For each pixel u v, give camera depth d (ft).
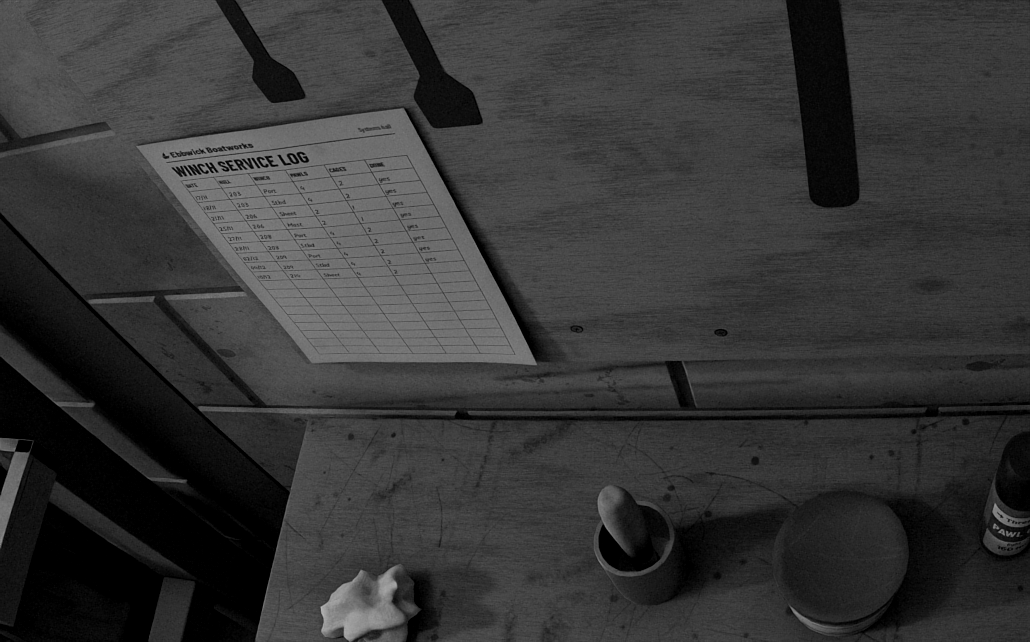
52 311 3.234
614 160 2.090
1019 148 1.828
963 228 2.070
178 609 4.456
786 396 2.949
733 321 2.530
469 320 2.687
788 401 2.972
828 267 2.277
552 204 2.247
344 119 2.091
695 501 2.865
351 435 3.315
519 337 2.716
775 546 2.496
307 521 3.191
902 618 2.506
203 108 2.126
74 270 2.965
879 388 2.830
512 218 2.313
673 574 2.640
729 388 2.959
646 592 2.649
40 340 3.451
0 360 3.369
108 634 5.725
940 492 2.653
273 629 3.020
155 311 3.099
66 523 5.565
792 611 2.571
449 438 3.206
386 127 2.097
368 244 2.457
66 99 2.256
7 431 3.389
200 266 2.831
